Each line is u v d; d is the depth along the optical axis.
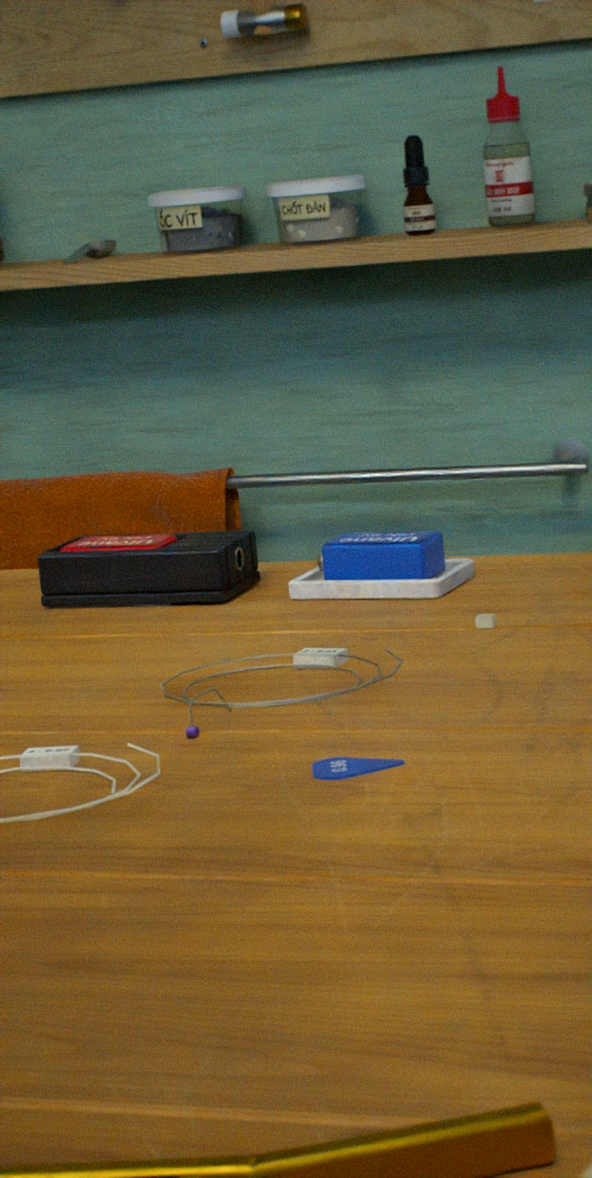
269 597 1.033
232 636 0.961
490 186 2.081
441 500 2.243
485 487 2.227
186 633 0.977
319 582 1.015
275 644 0.939
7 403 2.366
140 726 0.829
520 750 0.753
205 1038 0.539
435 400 2.226
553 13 2.104
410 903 0.617
